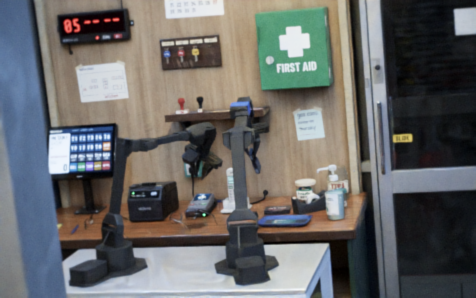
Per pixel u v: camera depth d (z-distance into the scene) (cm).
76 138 396.1
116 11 390.2
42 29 398.4
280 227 348.9
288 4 379.5
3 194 59.5
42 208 63.3
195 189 403.2
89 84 402.6
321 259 314.7
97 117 405.0
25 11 62.3
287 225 347.4
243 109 336.6
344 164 388.6
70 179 394.3
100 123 405.3
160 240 352.2
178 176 403.5
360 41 384.8
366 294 383.6
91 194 400.0
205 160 345.1
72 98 405.4
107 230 321.1
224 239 347.3
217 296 292.7
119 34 391.6
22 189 60.5
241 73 389.0
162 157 403.1
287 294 287.4
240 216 310.2
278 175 394.9
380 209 391.2
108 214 322.0
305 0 377.9
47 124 409.1
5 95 58.9
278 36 371.1
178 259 328.5
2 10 59.1
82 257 342.0
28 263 60.8
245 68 388.2
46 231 63.7
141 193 374.3
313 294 369.9
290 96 387.0
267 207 373.0
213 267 315.8
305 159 391.3
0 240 60.2
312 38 368.7
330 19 377.5
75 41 396.3
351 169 385.4
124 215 389.2
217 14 385.8
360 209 364.0
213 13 386.1
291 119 388.9
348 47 375.5
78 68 402.0
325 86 383.4
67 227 378.3
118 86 400.3
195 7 387.0
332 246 397.6
